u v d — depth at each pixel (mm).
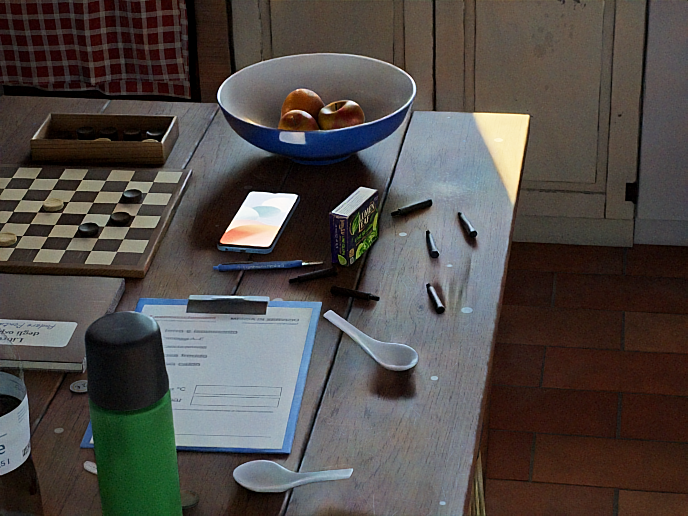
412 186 2328
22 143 2501
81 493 1722
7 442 1524
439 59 3521
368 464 1750
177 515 1582
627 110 3506
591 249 3732
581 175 3599
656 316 3467
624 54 3447
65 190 2326
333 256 2133
